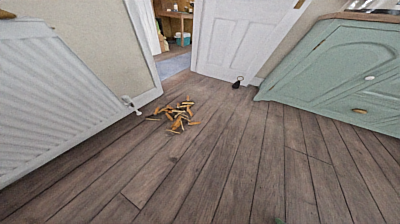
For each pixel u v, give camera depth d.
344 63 0.634
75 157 0.602
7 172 0.396
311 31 0.766
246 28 0.926
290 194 0.553
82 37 0.438
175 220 0.451
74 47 0.435
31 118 0.370
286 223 0.471
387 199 0.571
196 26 1.121
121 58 0.607
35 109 0.366
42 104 0.373
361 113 0.775
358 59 0.597
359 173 0.664
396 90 0.621
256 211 0.493
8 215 0.426
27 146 0.405
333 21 0.537
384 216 0.517
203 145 0.721
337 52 0.613
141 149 0.667
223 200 0.513
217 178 0.581
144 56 0.713
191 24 2.692
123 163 0.599
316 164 0.686
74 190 0.497
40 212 0.438
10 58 0.280
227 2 0.846
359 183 0.620
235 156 0.682
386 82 0.618
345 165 0.696
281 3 0.734
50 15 0.351
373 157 0.758
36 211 0.439
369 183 0.625
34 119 0.377
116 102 0.614
